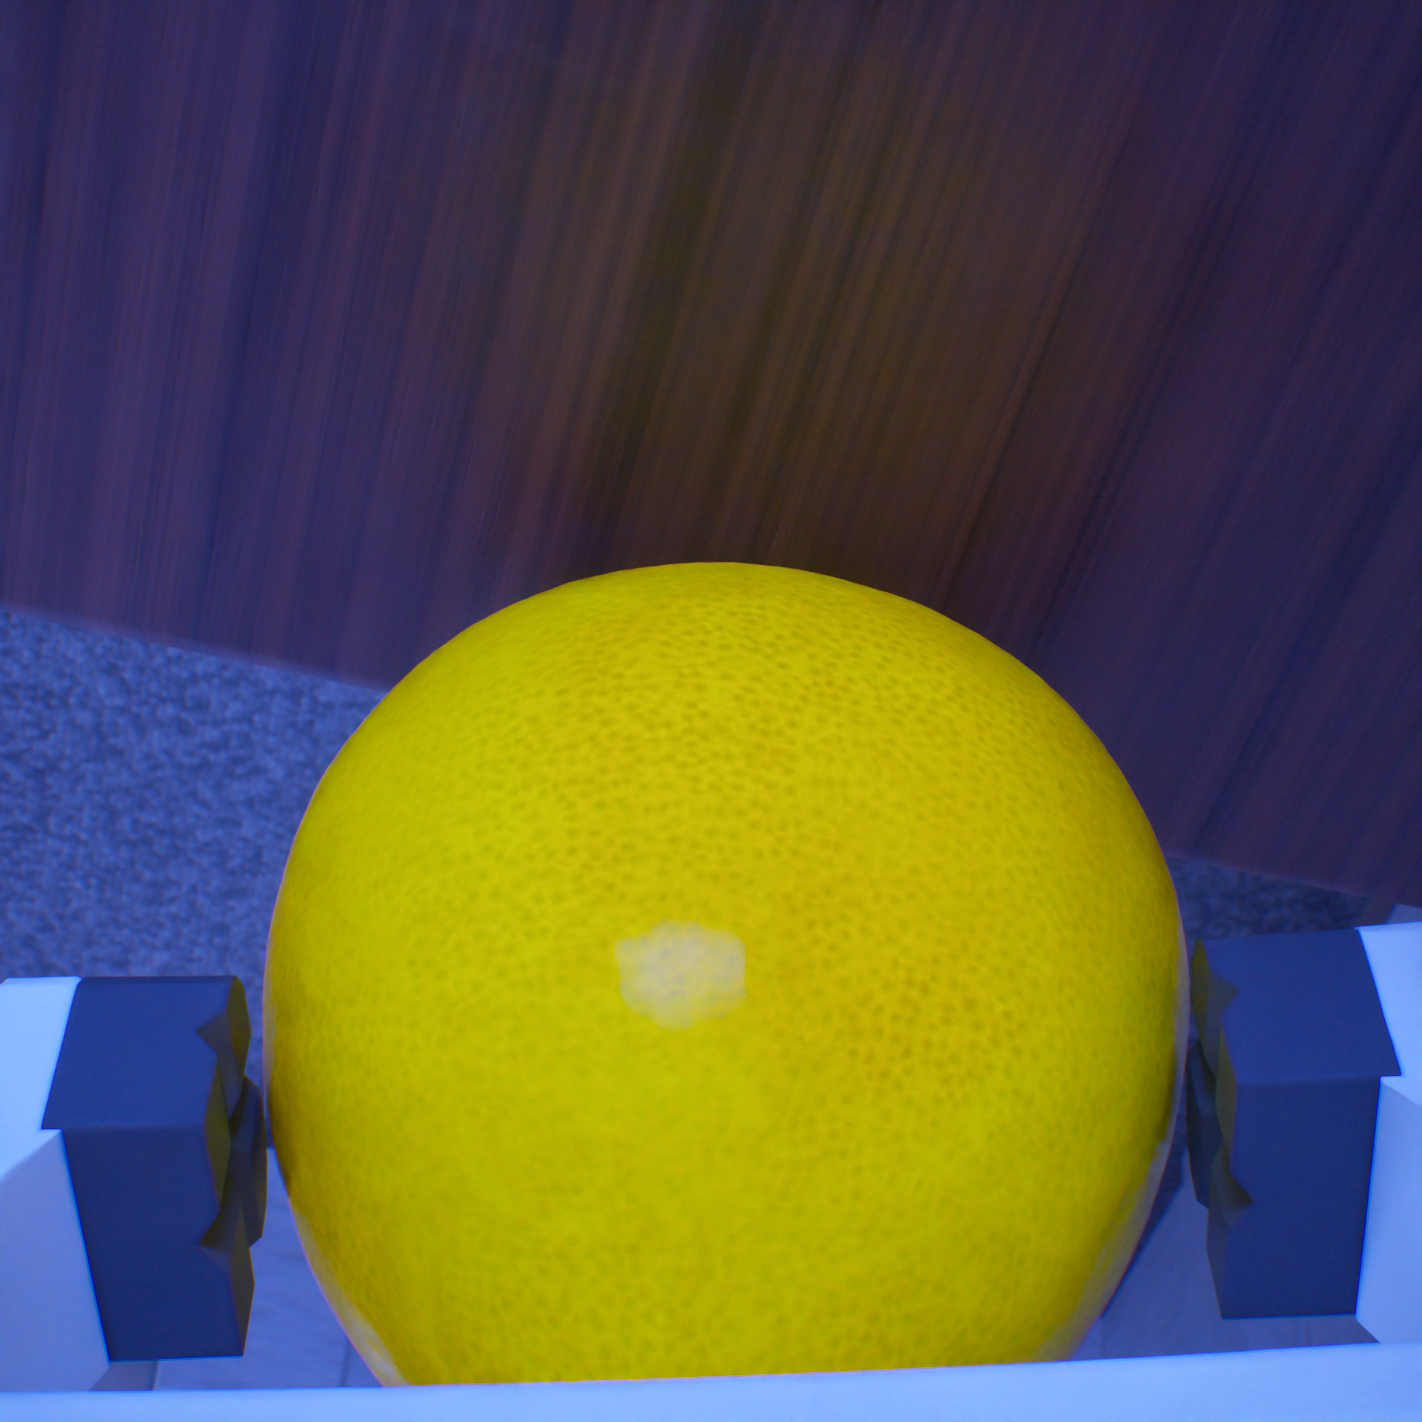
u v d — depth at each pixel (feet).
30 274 0.680
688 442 0.702
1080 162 0.640
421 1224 0.589
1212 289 0.661
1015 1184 0.591
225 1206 0.612
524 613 0.656
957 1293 0.586
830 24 0.621
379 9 0.626
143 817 5.213
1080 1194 0.604
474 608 0.743
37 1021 0.609
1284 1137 0.585
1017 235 0.655
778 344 0.680
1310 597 0.721
